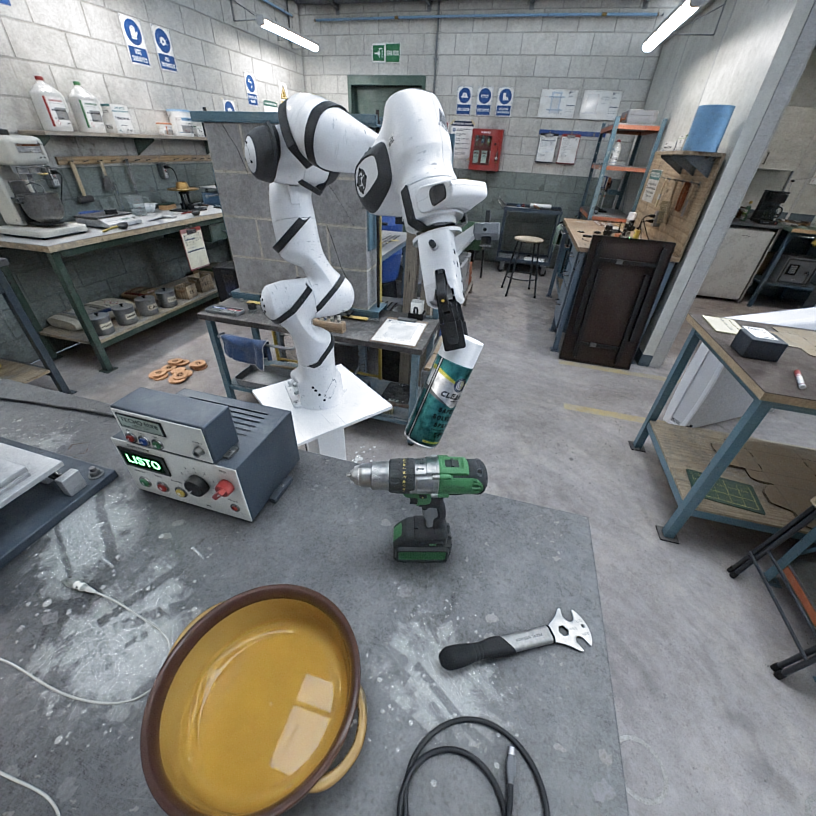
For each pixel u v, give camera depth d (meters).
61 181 2.500
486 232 0.513
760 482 1.652
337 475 0.845
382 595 0.622
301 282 0.960
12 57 2.220
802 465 1.749
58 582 0.613
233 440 0.682
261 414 0.775
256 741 0.452
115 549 0.668
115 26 2.724
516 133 4.738
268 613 0.553
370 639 0.565
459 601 0.619
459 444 2.114
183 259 3.745
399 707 0.496
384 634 0.572
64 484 0.717
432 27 4.385
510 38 4.256
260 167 0.778
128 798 0.412
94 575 0.626
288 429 0.793
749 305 4.452
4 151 1.969
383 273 3.486
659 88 3.812
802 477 1.680
